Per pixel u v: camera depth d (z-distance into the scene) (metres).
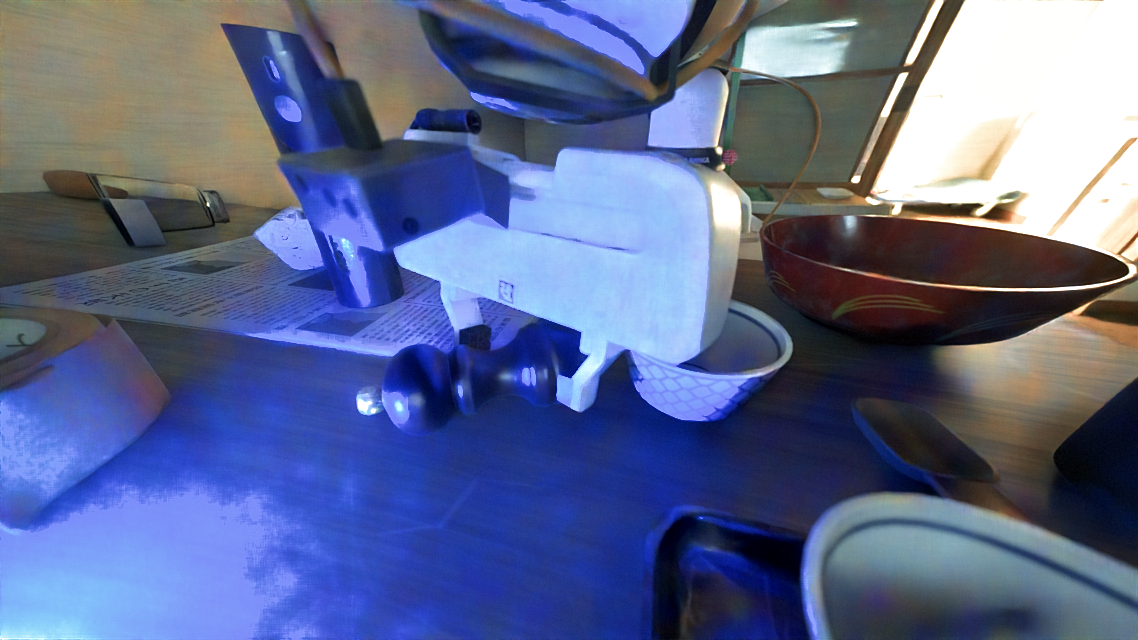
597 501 0.173
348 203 0.106
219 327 0.302
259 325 0.305
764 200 1.611
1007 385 0.256
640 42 0.110
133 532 0.169
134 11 0.727
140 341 0.289
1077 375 0.267
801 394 0.241
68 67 0.672
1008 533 0.109
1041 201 3.045
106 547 0.165
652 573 0.127
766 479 0.186
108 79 0.704
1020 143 3.330
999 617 0.113
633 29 0.103
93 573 0.157
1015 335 0.261
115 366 0.205
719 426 0.215
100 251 0.439
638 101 0.150
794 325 0.318
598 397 0.235
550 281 0.166
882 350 0.287
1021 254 0.314
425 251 0.215
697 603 0.135
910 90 1.646
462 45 0.138
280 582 0.148
